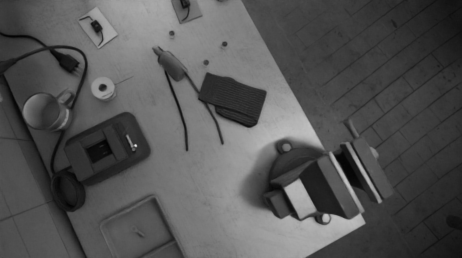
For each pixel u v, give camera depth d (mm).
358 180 665
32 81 799
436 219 1606
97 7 826
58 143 774
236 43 818
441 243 1592
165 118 791
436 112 1675
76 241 772
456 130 1664
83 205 762
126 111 792
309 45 1715
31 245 575
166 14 826
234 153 782
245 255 752
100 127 742
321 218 746
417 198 1617
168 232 752
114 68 806
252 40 819
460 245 1592
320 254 1577
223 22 825
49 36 815
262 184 773
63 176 716
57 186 746
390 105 1678
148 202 761
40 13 822
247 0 1743
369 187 626
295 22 1730
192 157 779
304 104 1673
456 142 1656
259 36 821
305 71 1696
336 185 622
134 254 745
